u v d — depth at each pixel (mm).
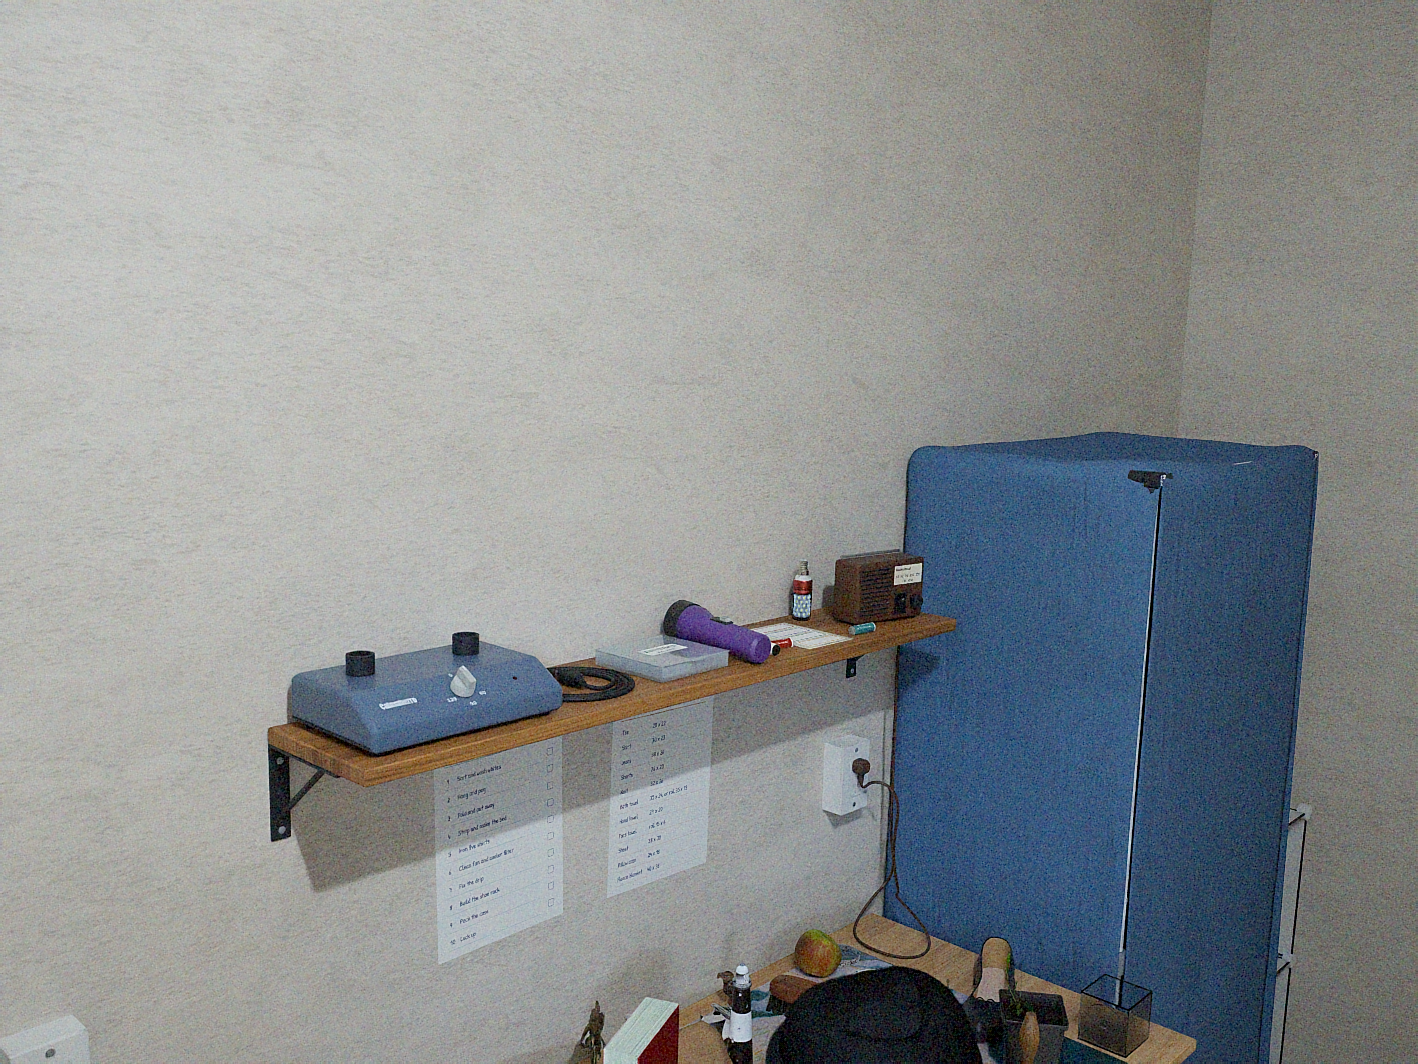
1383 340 2782
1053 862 2165
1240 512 2217
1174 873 2216
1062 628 2109
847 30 2039
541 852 1787
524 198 1627
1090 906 2126
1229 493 2170
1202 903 2331
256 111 1362
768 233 1965
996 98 2367
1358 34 2757
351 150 1447
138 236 1291
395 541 1553
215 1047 1464
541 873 1791
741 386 1964
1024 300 2527
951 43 2245
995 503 2177
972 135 2326
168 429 1337
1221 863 2373
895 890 2387
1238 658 2308
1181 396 3096
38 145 1214
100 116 1251
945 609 2265
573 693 1623
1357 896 2930
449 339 1573
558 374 1703
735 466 1977
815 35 1986
